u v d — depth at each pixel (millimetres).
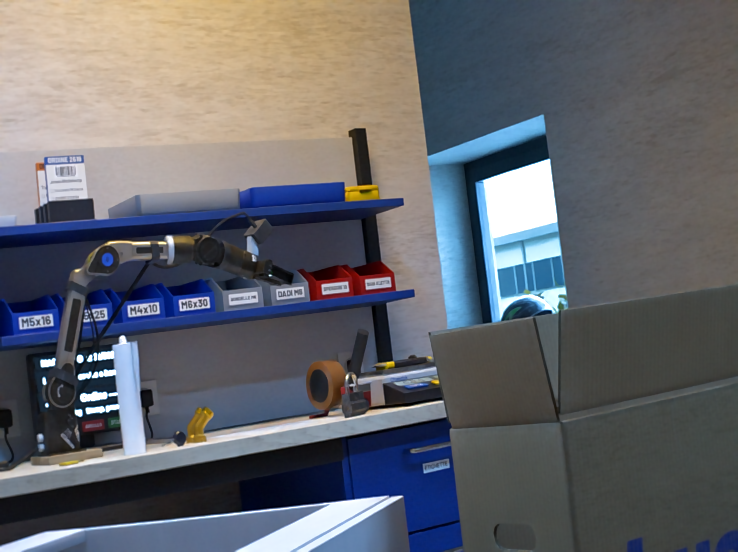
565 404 1567
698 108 5076
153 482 2677
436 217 6973
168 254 2932
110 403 3133
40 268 3196
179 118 3504
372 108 3871
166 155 3430
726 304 1731
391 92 3918
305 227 3651
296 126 3713
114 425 3128
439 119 6535
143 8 3476
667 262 5282
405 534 1727
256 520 1785
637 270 5433
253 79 3649
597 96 5561
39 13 3302
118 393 2707
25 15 3279
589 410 1903
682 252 5207
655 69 5258
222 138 3573
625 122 5429
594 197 5624
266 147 3608
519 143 6660
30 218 3195
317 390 3197
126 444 2695
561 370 1560
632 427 1630
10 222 2979
